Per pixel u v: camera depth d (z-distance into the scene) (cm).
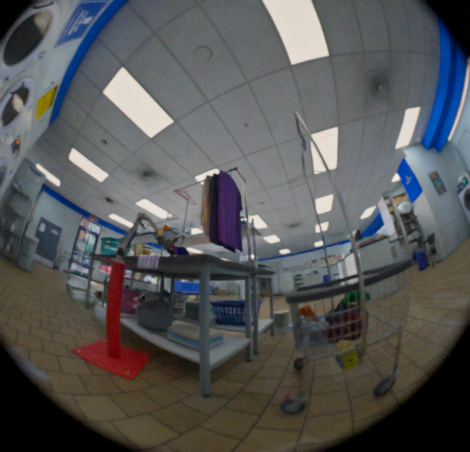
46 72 49.6
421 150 182.3
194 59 143.4
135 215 505.0
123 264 89.4
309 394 25.0
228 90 181.6
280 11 87.5
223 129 235.8
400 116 159.3
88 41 75.6
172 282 177.0
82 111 169.4
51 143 200.5
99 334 72.9
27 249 107.2
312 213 495.9
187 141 253.6
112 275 84.0
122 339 84.3
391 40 59.7
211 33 116.5
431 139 140.9
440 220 107.7
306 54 129.2
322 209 472.3
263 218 514.5
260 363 74.4
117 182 341.9
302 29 102.1
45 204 319.1
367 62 110.1
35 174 170.3
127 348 69.7
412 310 45.8
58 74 74.5
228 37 121.5
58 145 211.8
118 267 89.2
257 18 99.3
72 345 33.2
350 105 177.2
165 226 186.4
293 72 153.7
